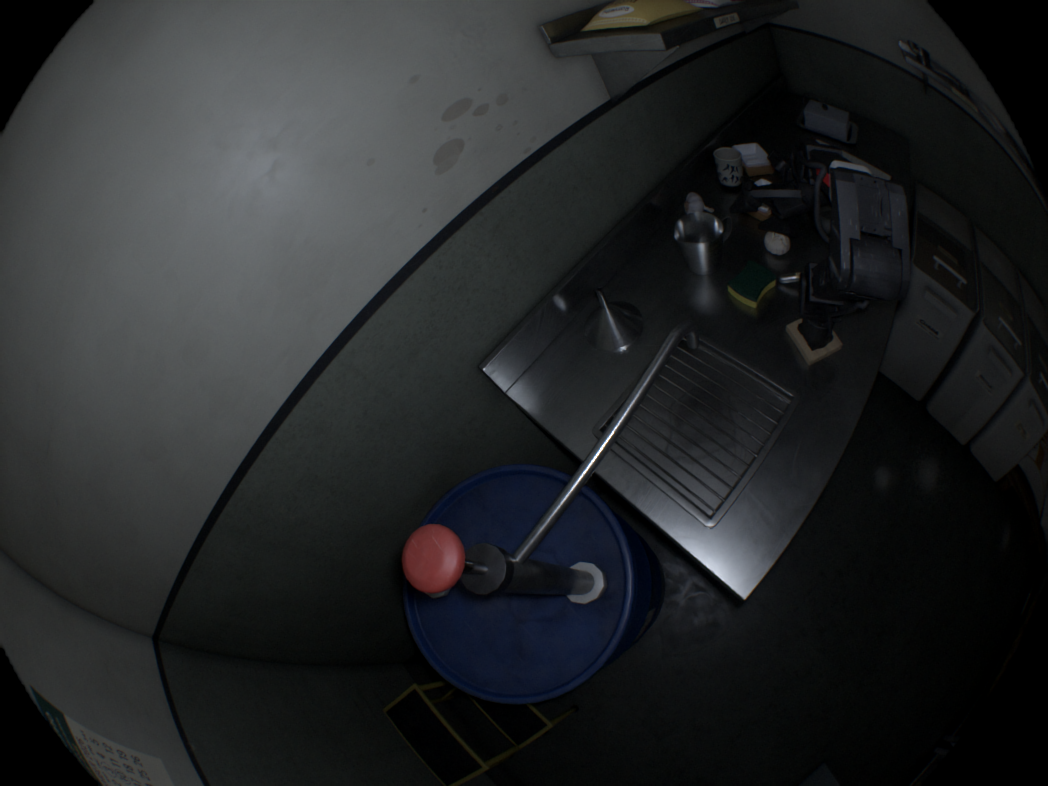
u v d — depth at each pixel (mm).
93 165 158
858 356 470
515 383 784
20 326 136
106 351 290
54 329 203
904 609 595
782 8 353
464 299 636
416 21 325
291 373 510
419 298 584
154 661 420
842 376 475
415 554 267
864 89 534
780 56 753
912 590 609
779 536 431
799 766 470
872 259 210
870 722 388
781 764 530
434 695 1231
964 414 570
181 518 469
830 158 261
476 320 674
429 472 801
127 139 182
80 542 299
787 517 438
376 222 478
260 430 516
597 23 379
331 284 485
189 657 546
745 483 477
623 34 337
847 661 651
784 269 615
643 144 675
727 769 642
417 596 732
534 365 784
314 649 892
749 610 978
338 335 531
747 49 669
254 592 649
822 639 767
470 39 381
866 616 700
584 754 922
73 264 200
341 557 767
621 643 574
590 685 1084
